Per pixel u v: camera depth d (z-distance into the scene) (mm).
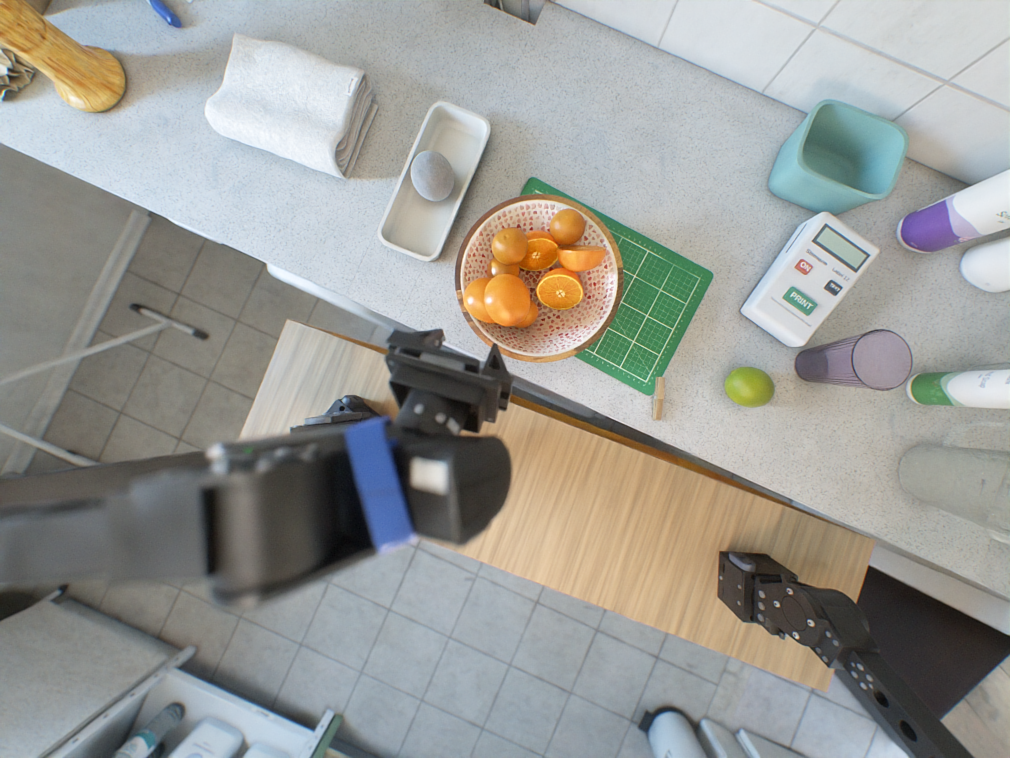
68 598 1369
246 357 1411
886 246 528
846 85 479
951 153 502
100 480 313
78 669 1136
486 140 499
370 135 528
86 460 1369
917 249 519
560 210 433
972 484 515
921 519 512
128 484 323
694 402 516
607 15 523
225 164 525
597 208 527
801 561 599
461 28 536
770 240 527
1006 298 526
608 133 531
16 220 1109
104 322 1412
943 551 511
